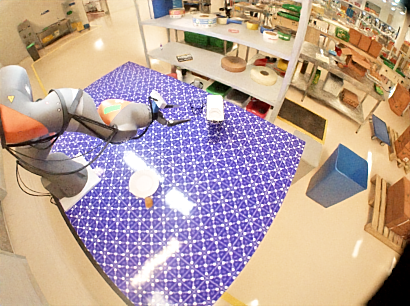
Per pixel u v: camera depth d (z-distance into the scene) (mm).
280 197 740
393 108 1848
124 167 967
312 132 1939
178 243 672
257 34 1061
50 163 699
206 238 674
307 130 1973
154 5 1428
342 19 6758
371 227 850
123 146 1068
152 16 1530
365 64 1336
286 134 986
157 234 708
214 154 963
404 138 1074
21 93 320
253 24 1093
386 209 857
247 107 1548
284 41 977
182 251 646
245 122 1091
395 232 619
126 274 584
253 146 964
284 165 852
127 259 632
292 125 2071
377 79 1320
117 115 571
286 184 778
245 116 1126
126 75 1646
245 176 850
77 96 447
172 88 1409
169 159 974
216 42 3177
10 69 303
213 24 1176
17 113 301
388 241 640
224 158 938
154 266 608
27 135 334
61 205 821
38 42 6526
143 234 712
